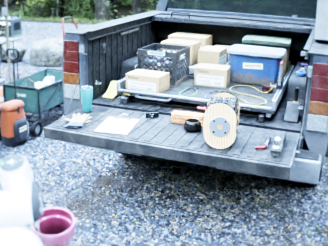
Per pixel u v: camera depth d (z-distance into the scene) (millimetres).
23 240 885
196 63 4143
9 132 4694
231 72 3852
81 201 3756
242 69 3802
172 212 3630
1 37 7125
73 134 2957
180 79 3789
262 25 4138
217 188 4035
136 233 3327
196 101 3358
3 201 1090
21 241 880
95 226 3392
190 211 3656
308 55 2890
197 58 4147
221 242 3234
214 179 4184
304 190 3992
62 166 4381
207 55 3954
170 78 3676
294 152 2720
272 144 2814
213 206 3725
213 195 3912
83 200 3755
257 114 3298
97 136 2900
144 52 3694
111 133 2935
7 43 6852
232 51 3747
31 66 8501
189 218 3547
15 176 1116
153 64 3745
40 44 8427
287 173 2526
